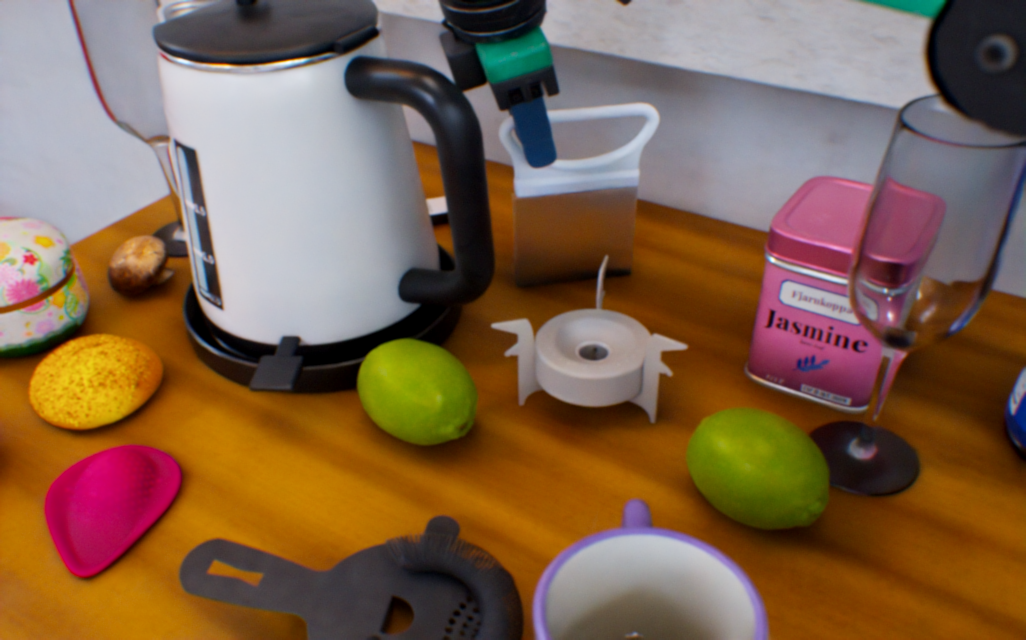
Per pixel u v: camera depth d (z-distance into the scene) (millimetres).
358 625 425
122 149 1148
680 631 395
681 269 672
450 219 510
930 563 459
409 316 588
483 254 520
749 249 689
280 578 437
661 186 741
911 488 498
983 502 489
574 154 770
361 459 531
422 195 584
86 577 471
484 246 518
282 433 550
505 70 500
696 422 545
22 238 590
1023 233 609
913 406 549
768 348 550
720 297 643
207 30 485
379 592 440
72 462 537
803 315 522
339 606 431
